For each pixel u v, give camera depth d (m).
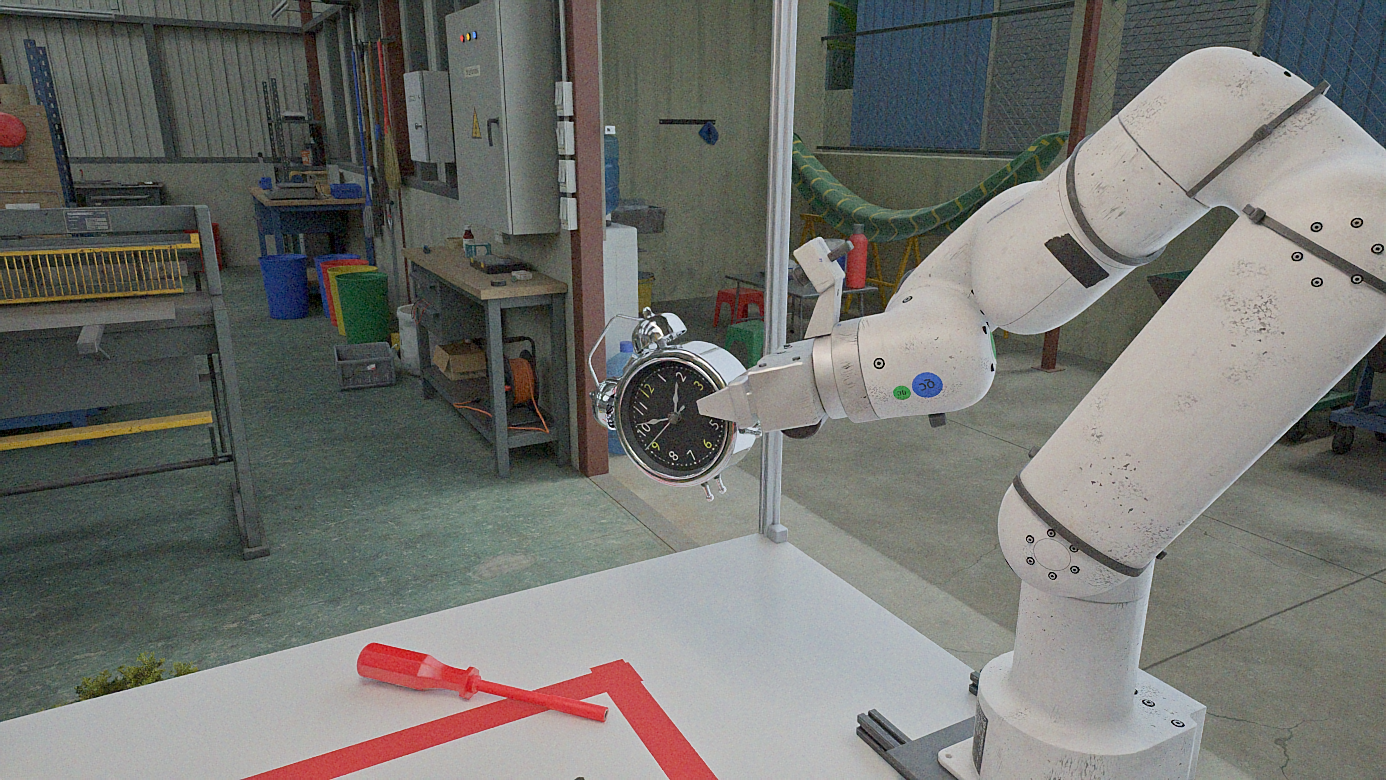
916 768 0.693
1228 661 2.502
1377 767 2.106
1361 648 2.576
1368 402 4.117
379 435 4.272
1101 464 0.474
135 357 2.813
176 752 0.752
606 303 4.063
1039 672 0.626
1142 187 0.520
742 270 7.913
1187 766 0.636
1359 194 0.400
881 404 0.642
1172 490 0.460
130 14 8.502
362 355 5.346
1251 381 0.428
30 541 3.196
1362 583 2.938
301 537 3.217
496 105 3.456
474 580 2.912
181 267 3.057
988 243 0.587
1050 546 0.501
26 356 2.682
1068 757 0.604
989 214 0.614
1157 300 5.302
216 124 9.033
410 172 6.166
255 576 2.942
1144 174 0.518
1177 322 0.445
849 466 3.899
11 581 2.922
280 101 9.249
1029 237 0.560
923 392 0.626
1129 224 0.532
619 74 6.923
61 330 2.689
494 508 3.459
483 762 0.737
